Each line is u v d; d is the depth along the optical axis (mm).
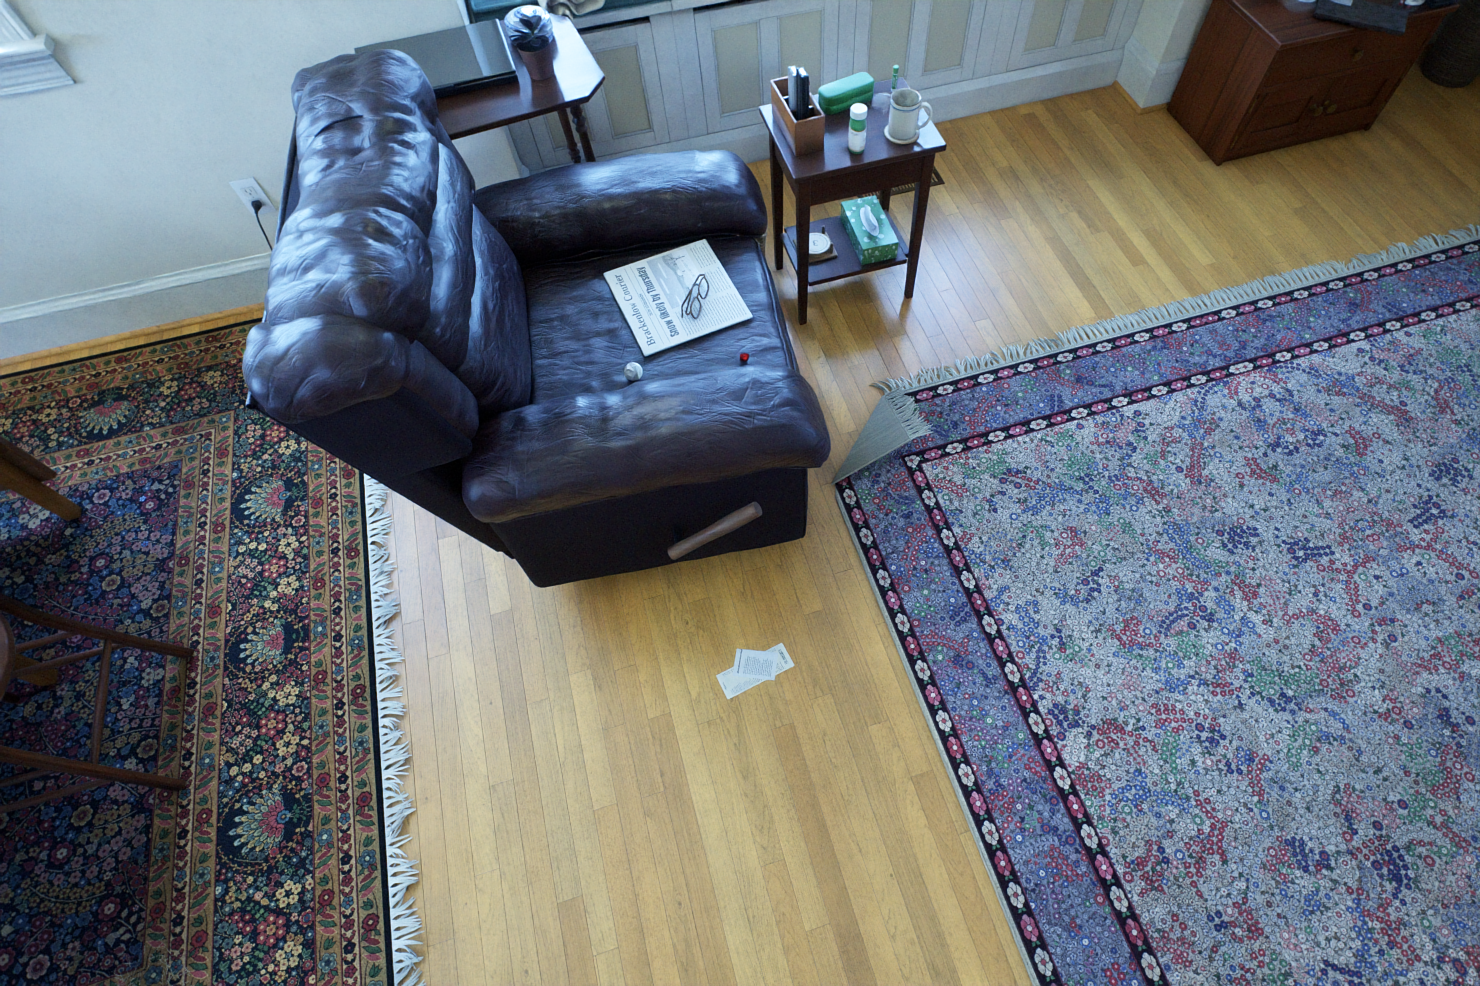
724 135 2829
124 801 1833
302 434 1359
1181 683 1943
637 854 1770
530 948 1680
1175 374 2421
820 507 2209
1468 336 2483
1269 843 1761
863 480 2246
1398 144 2954
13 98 1947
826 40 2659
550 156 2702
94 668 1993
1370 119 2949
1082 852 1757
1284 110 2783
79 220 2228
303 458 2303
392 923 1702
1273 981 1631
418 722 1922
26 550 2161
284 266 1290
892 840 1778
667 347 1824
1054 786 1827
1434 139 2965
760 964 1661
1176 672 1957
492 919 1708
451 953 1677
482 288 1653
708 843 1779
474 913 1714
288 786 1845
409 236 1339
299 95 1598
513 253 1939
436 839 1790
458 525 1774
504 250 1829
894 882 1735
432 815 1815
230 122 2137
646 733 1903
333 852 1774
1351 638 1996
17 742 1903
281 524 2194
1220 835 1770
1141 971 1642
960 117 3063
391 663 1997
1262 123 2803
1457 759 1846
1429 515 2168
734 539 1949
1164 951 1660
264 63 2047
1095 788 1824
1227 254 2680
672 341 1830
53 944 1688
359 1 1998
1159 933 1676
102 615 2064
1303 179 2863
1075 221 2769
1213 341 2484
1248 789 1818
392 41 2037
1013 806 1806
